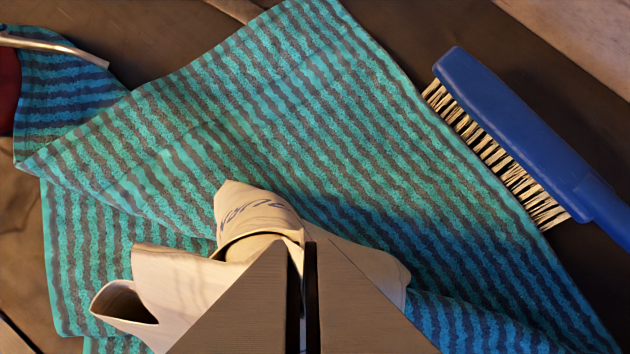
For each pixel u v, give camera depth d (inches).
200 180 18.86
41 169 18.56
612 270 19.91
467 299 19.12
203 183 18.84
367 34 21.01
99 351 18.29
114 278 18.35
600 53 20.38
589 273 19.85
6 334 18.24
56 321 18.08
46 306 18.67
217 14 21.08
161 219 18.55
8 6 20.71
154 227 19.18
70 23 20.70
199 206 18.58
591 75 21.56
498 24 21.61
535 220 20.13
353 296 3.71
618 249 20.08
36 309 18.63
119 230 19.10
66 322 18.04
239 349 3.30
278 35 20.53
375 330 3.43
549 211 19.26
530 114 18.37
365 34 21.01
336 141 20.14
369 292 3.75
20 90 18.82
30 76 18.97
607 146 20.84
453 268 19.31
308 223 18.58
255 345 3.33
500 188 19.66
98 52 20.54
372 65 20.66
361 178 19.92
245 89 20.37
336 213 19.53
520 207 19.58
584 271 19.85
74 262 18.63
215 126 19.74
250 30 20.53
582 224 20.19
